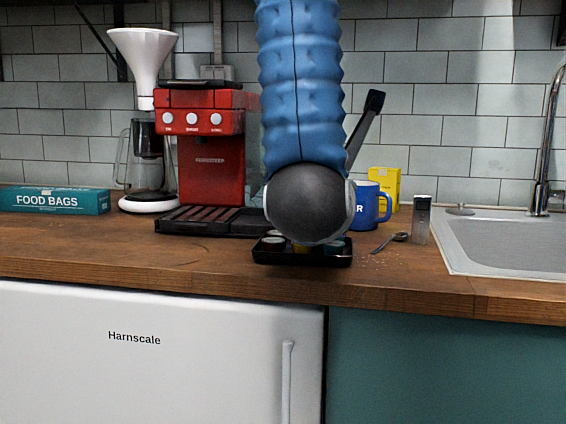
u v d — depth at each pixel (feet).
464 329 2.206
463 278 2.288
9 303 2.575
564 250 3.451
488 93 3.755
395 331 2.273
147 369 2.493
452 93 3.805
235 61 4.083
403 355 2.291
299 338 2.287
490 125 3.801
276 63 1.390
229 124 2.833
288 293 2.267
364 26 3.826
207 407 2.471
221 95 2.801
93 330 2.506
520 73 3.682
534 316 2.067
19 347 2.625
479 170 3.889
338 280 2.239
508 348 2.185
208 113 2.836
